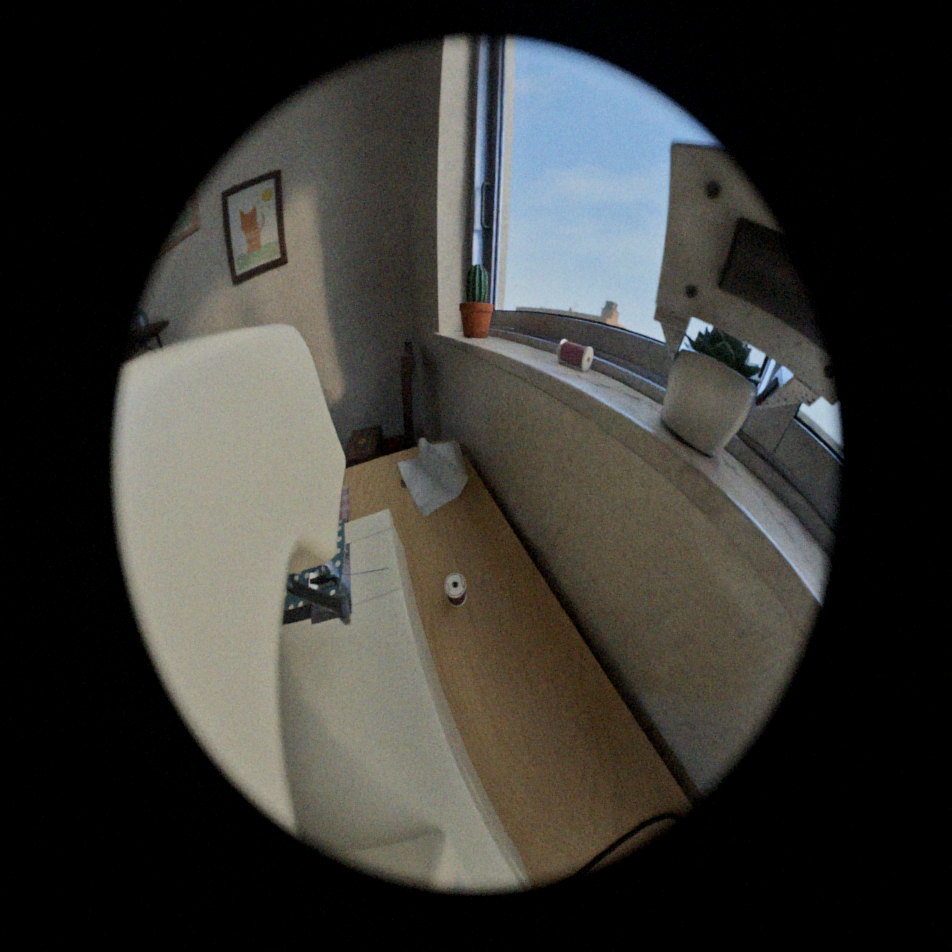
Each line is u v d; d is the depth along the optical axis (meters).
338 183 0.344
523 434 0.274
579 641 0.181
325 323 0.681
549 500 0.251
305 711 0.063
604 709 0.117
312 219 0.385
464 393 0.451
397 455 0.448
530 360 0.214
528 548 0.332
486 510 0.339
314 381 0.105
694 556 0.085
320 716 0.065
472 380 0.392
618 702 0.118
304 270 0.495
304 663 0.089
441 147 0.209
